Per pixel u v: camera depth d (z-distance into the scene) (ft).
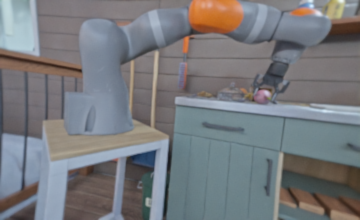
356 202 2.923
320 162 3.956
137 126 2.606
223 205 2.738
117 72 2.119
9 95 6.392
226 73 4.364
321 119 2.248
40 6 5.731
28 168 4.549
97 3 5.210
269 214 2.571
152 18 2.031
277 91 2.591
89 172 5.594
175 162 2.904
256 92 2.699
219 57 4.381
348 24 3.287
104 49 1.954
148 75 4.970
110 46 1.984
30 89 6.154
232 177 2.663
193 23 2.039
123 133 2.180
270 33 2.138
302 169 4.052
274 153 2.479
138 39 2.188
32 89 6.134
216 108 2.570
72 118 1.992
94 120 2.082
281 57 2.367
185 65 4.372
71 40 5.565
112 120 2.111
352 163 2.277
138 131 2.325
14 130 6.473
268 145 2.489
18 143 4.695
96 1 5.212
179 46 4.643
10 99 6.397
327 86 3.868
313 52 3.883
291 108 2.317
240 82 4.293
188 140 2.808
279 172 2.545
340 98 3.833
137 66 5.042
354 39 3.717
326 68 3.849
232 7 1.914
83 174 5.495
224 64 4.361
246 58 4.223
